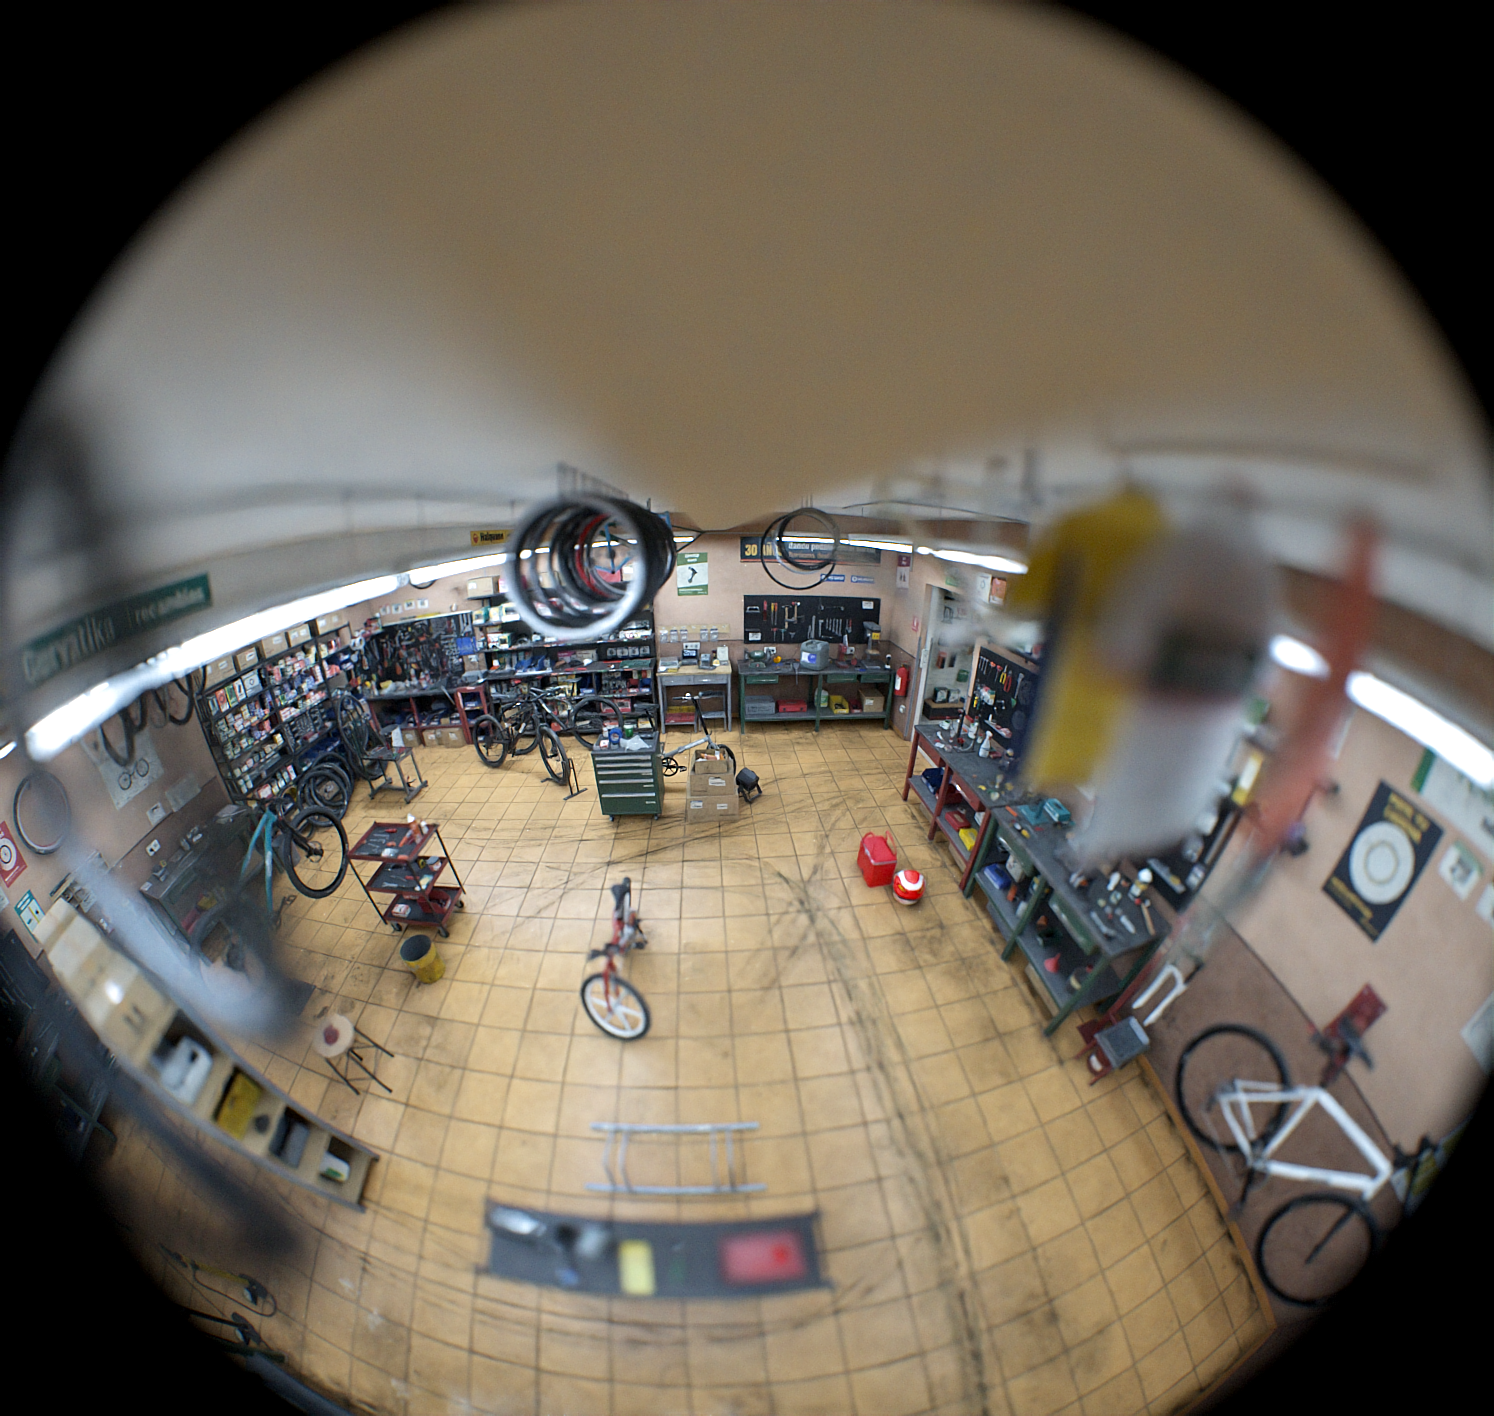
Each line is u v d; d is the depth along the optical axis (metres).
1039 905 2.878
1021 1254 1.006
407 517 1.987
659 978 2.764
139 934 0.161
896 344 0.101
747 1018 2.511
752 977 2.801
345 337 0.240
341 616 4.333
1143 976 1.779
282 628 3.473
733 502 0.826
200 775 0.108
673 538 3.022
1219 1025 0.992
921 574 5.191
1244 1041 1.102
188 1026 0.658
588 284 0.065
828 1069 2.180
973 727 4.038
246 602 0.627
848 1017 2.499
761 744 5.957
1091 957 2.369
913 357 0.109
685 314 0.087
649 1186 1.522
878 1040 2.335
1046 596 0.638
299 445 0.467
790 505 0.888
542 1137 1.675
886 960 2.900
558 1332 0.715
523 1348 0.582
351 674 4.915
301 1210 0.114
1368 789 0.690
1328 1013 0.663
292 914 0.181
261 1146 0.606
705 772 4.161
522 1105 1.823
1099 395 0.096
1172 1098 1.433
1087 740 0.758
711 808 4.337
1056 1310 0.648
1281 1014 0.934
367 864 3.421
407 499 1.440
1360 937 0.614
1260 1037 0.770
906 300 0.073
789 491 0.597
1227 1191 0.713
